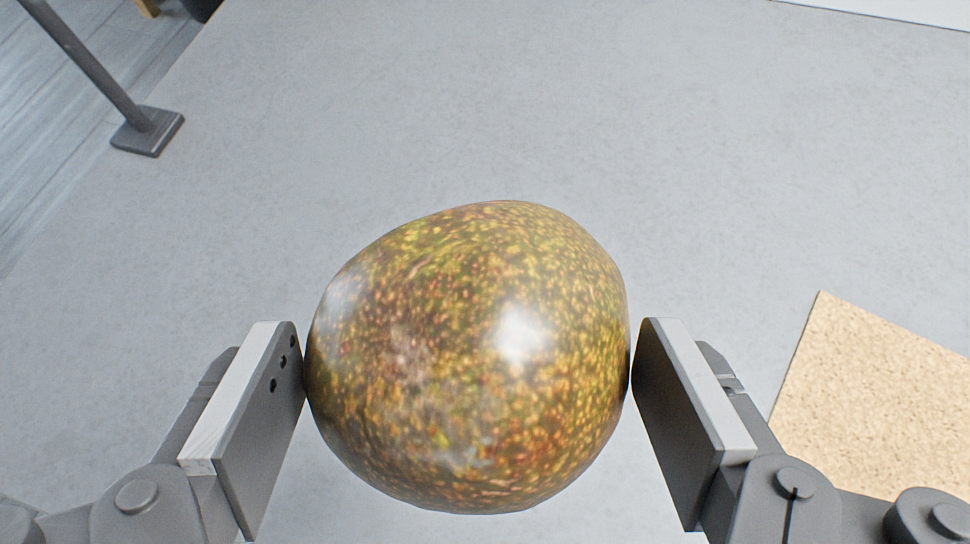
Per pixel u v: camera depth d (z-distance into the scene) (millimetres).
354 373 93
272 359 97
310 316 472
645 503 390
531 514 390
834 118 546
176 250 511
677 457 93
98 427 435
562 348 92
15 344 473
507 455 88
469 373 87
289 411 106
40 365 463
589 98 574
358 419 93
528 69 599
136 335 472
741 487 73
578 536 382
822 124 543
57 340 473
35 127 1612
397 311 93
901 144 527
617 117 560
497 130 560
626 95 574
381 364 91
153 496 68
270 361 96
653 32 617
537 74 595
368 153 554
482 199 521
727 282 468
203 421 83
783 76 576
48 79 1708
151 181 551
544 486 96
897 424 404
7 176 1527
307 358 104
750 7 629
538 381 89
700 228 494
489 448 87
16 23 1850
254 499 88
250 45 640
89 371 458
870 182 508
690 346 99
